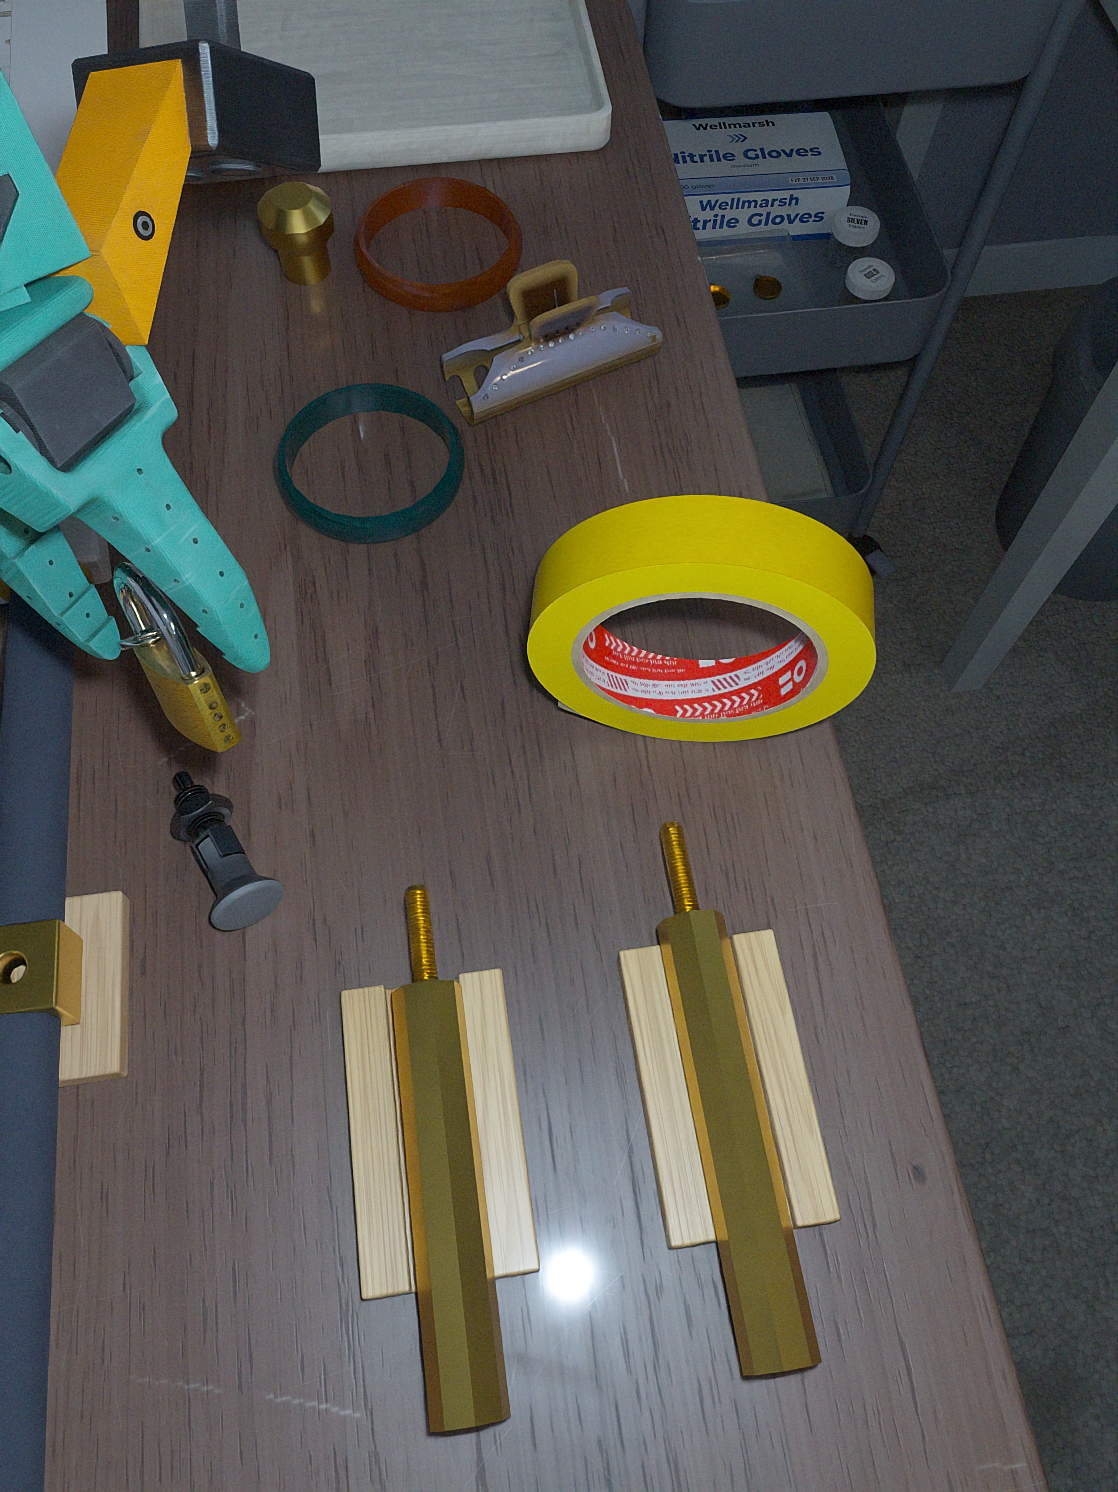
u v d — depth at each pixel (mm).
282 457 484
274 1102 370
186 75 267
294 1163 362
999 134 1445
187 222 543
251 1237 353
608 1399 336
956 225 1562
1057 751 1354
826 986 391
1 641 442
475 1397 312
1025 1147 1158
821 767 427
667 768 425
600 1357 341
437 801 417
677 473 485
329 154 549
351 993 374
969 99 1394
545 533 470
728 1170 340
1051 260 1634
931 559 1469
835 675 379
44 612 316
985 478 1529
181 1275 348
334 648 444
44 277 267
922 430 1562
